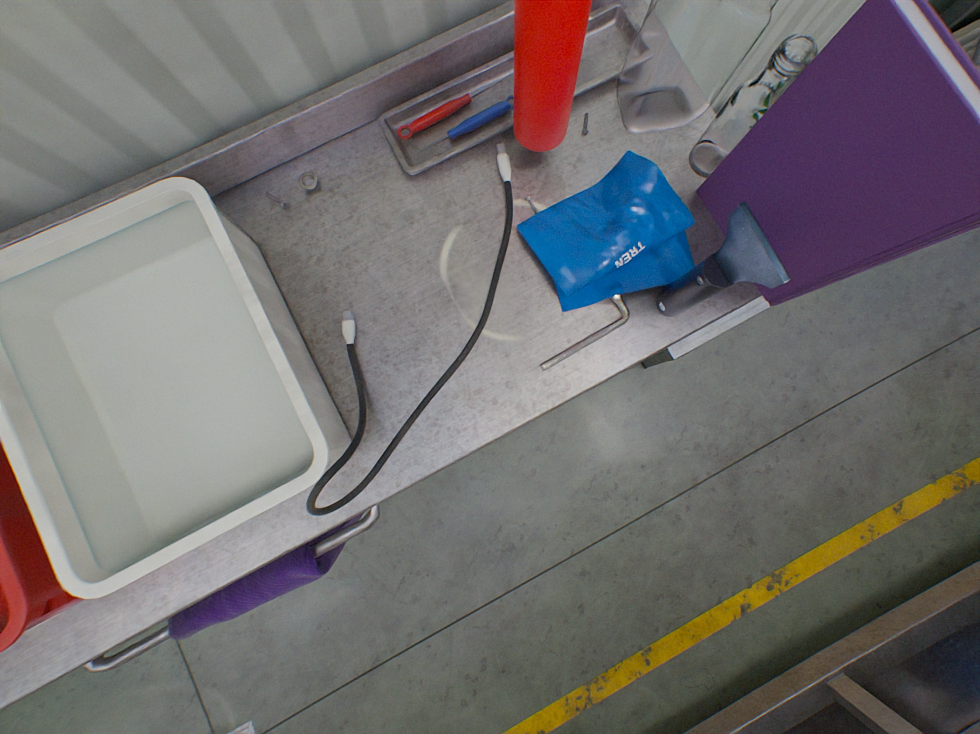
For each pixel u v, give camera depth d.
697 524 1.273
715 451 1.299
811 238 0.361
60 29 0.292
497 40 0.448
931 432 1.312
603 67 0.473
